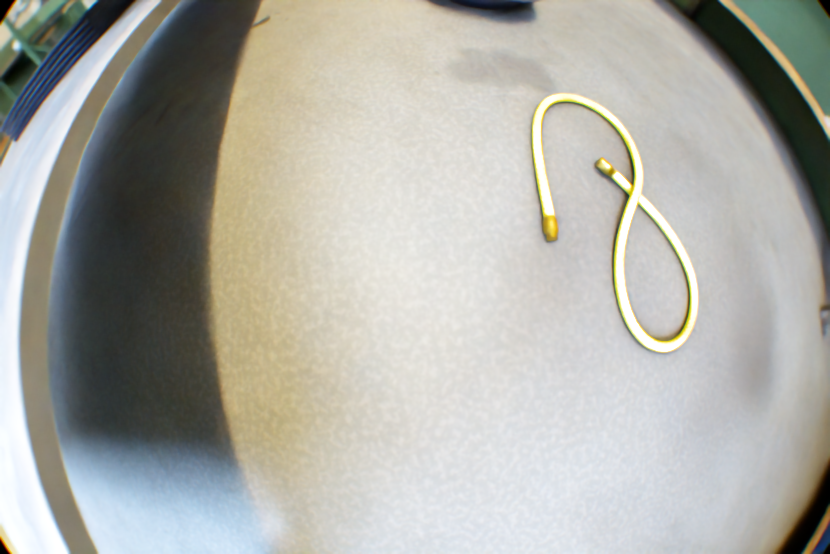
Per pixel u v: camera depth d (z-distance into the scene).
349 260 0.278
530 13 0.403
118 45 0.096
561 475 0.224
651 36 0.429
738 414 0.220
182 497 0.211
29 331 0.051
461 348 0.257
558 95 0.319
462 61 0.350
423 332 0.261
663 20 0.488
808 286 0.260
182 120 0.342
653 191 0.299
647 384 0.242
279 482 0.225
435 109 0.323
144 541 0.180
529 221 0.286
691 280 0.259
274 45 0.379
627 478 0.217
